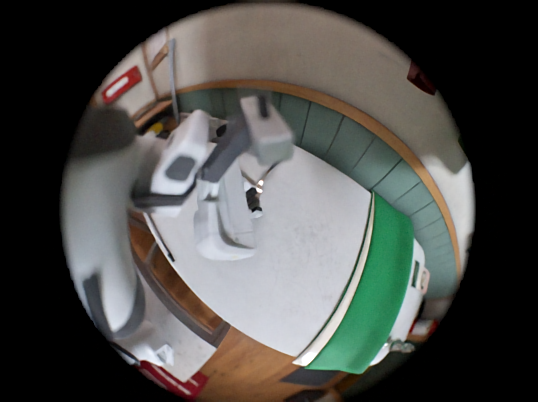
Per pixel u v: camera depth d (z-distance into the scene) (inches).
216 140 10.35
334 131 9.90
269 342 5.53
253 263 8.22
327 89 6.93
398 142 5.57
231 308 6.74
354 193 10.86
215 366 15.69
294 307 6.85
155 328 6.14
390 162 7.64
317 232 9.21
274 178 11.27
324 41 2.54
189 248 8.43
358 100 5.98
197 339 7.09
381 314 5.08
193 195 10.44
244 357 19.67
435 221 5.12
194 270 7.74
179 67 9.14
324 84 6.65
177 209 4.34
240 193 7.45
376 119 6.13
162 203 3.37
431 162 3.60
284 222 9.53
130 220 18.74
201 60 7.77
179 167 3.07
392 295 5.58
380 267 7.41
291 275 7.88
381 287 6.58
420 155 4.47
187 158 2.89
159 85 15.39
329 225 9.45
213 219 4.82
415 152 4.83
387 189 9.75
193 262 8.00
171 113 26.16
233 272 7.90
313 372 14.26
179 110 22.42
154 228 8.62
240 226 6.32
